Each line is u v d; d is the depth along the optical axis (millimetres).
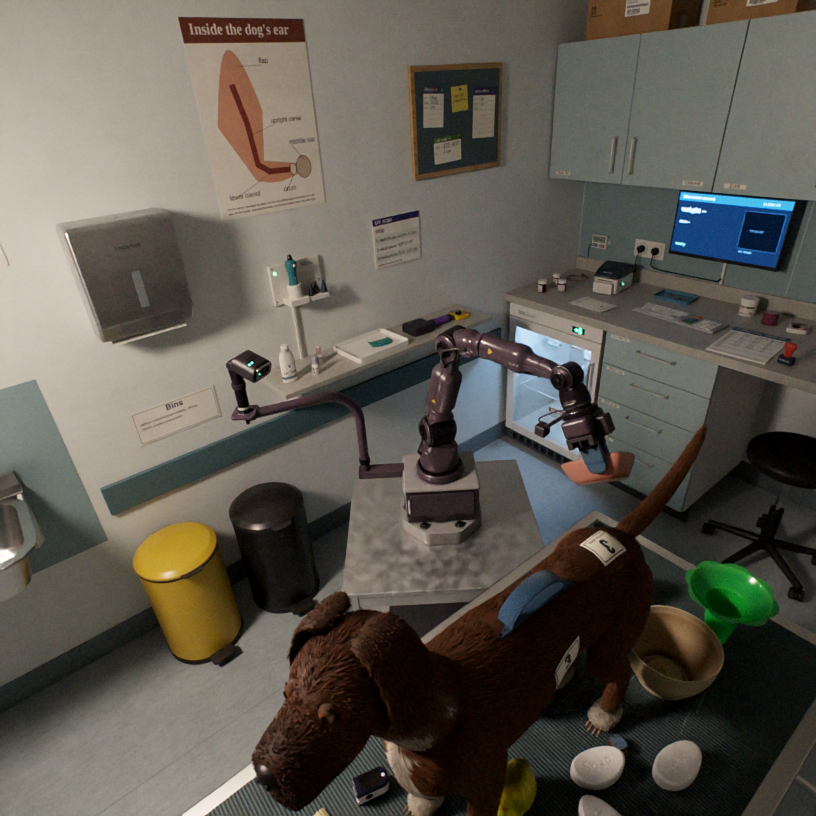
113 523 1982
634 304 2595
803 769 1667
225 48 1638
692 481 2433
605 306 2578
